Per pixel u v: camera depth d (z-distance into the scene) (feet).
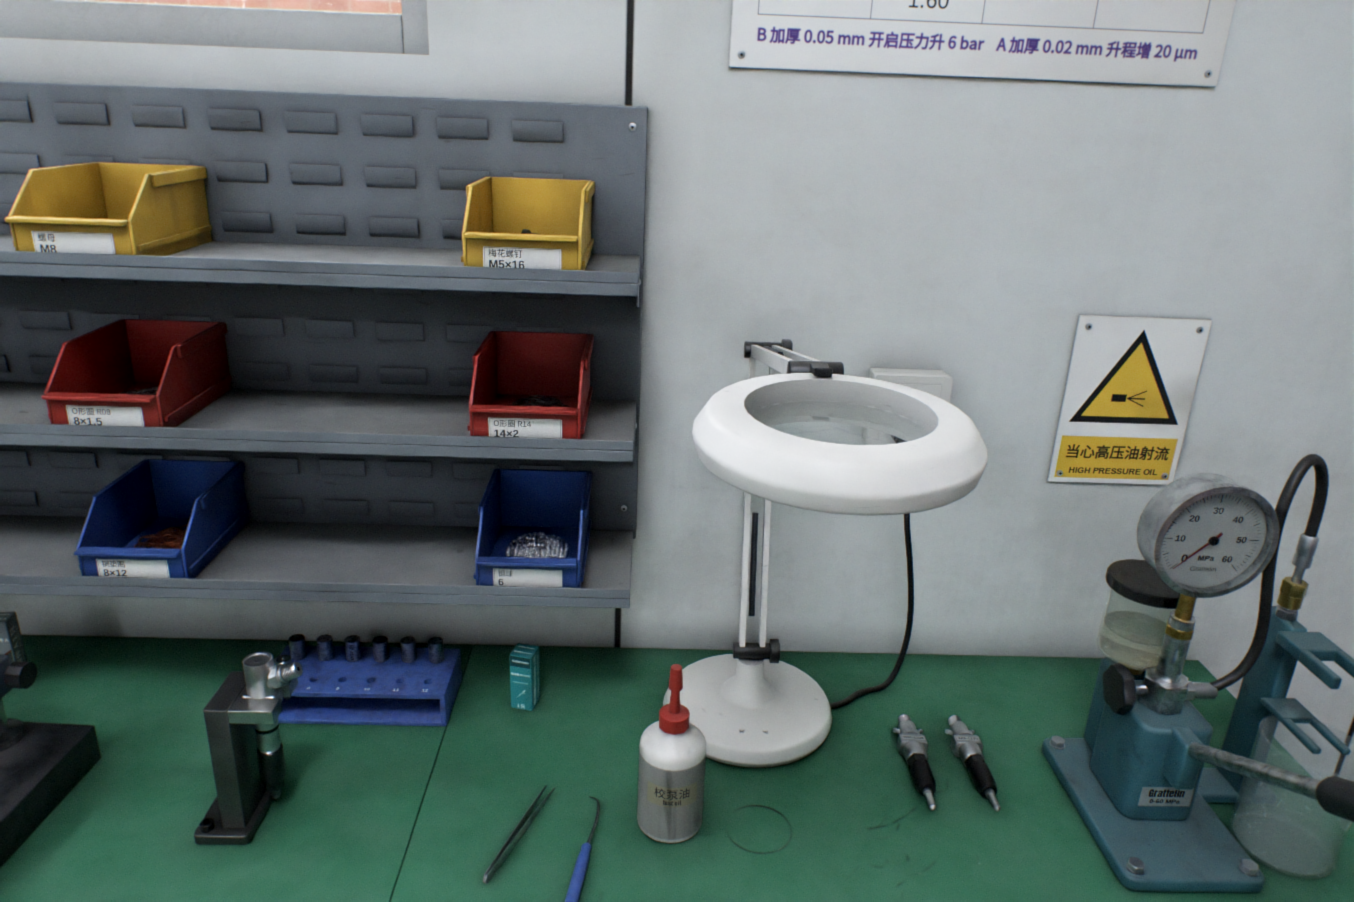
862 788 3.103
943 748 3.313
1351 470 3.643
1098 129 3.181
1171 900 2.707
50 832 2.791
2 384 3.307
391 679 3.351
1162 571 2.713
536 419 2.897
